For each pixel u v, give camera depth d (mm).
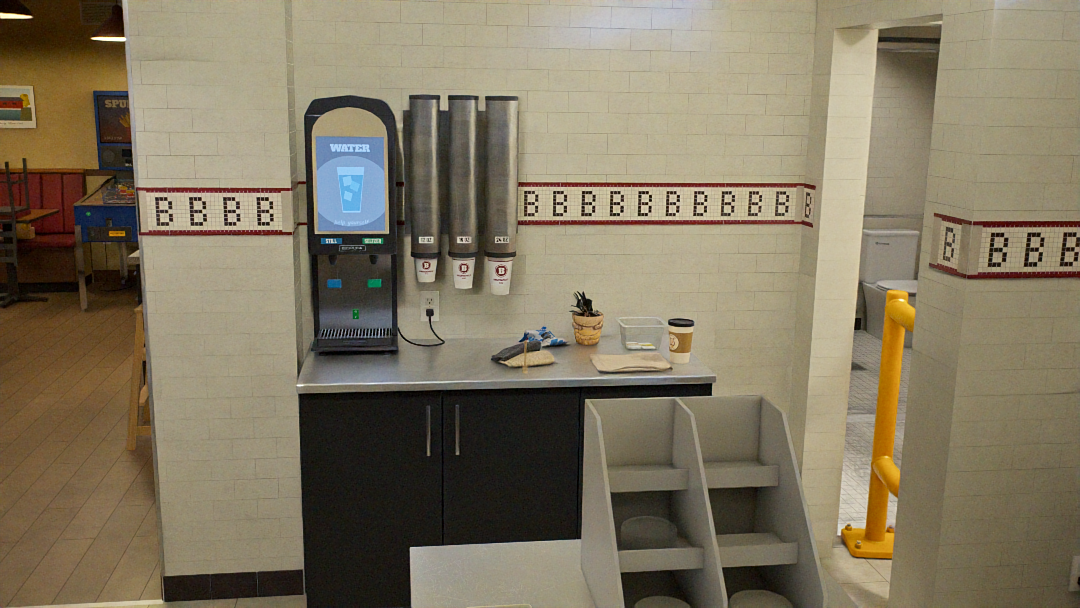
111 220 8166
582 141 3775
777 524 1855
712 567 1686
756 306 4006
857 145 3750
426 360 3526
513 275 3843
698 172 3861
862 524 4405
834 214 3793
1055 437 2964
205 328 3475
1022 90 2728
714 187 3879
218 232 3411
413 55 3626
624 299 3924
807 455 3984
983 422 2921
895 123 7797
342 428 3281
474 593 1852
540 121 3738
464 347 3713
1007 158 2763
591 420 1825
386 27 3593
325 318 3673
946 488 2948
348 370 3384
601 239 3862
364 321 3695
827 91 3711
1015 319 2867
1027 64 2715
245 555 3663
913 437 3123
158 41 3265
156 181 3353
